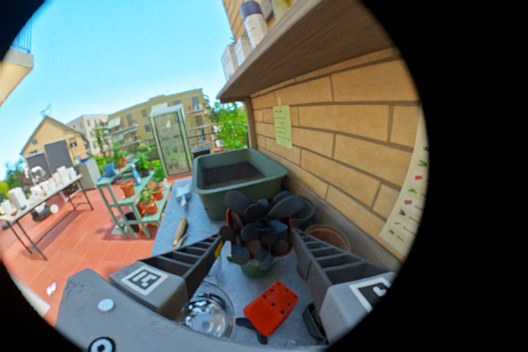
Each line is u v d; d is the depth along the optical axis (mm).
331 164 241
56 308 398
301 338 74
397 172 85
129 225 1352
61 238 1305
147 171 1863
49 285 568
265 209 98
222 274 238
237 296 181
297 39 100
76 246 1199
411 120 56
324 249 56
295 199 88
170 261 70
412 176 61
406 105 59
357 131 156
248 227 100
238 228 123
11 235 1085
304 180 361
